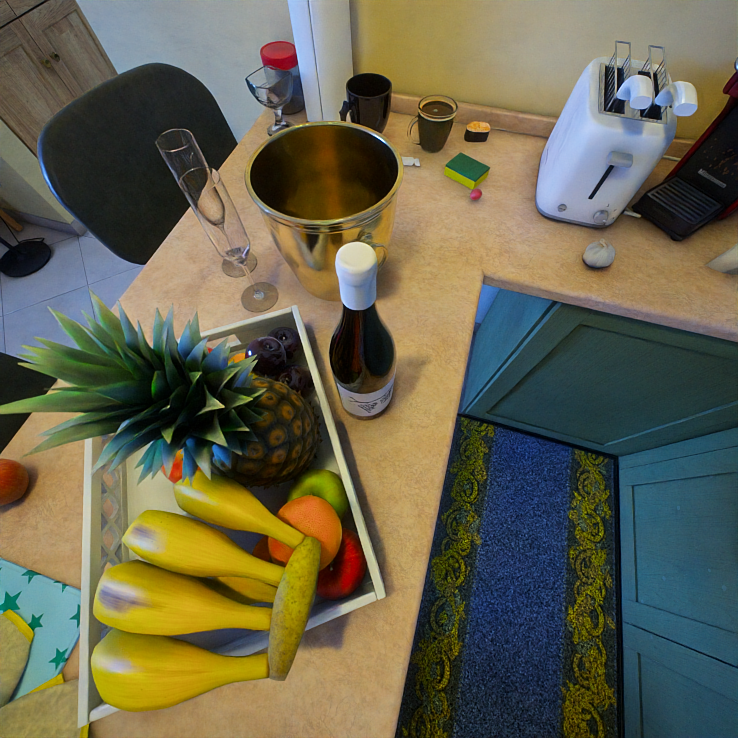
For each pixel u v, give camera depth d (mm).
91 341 197
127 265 1787
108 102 697
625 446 1151
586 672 1051
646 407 905
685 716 788
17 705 343
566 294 603
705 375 721
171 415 216
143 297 592
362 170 533
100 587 295
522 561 1184
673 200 638
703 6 570
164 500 440
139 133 761
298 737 347
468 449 1352
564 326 702
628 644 988
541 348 794
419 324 566
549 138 715
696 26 591
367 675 368
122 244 775
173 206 872
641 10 593
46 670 367
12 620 381
